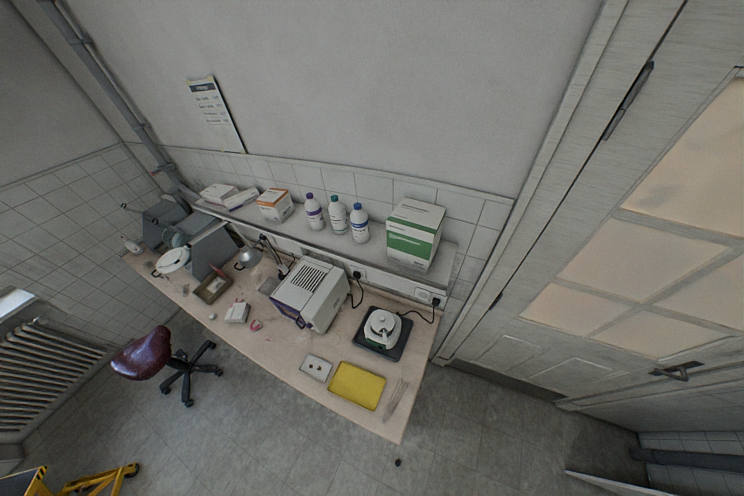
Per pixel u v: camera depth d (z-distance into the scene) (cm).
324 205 91.7
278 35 49.6
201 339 188.9
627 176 40.6
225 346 184.7
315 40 47.6
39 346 121.2
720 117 29.2
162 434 134.4
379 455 130.2
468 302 94.6
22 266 105.8
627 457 116.3
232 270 139.7
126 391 153.6
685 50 25.7
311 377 93.4
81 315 137.1
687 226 41.2
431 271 67.6
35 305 122.6
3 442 115.8
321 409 150.9
